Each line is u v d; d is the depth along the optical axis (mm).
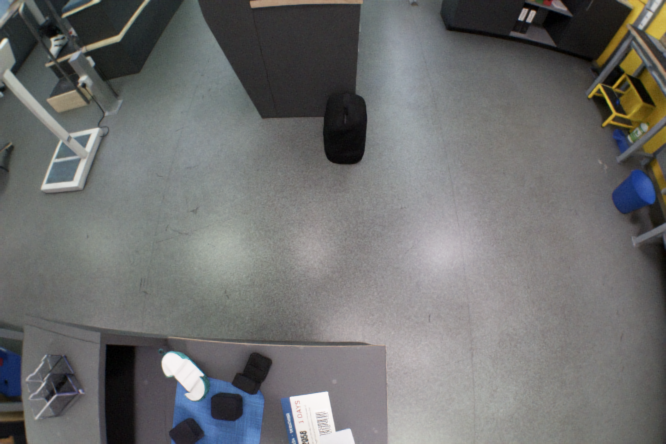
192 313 1469
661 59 1323
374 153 1858
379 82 2095
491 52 2324
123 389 569
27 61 2482
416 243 1650
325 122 1607
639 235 1711
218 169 1791
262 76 1594
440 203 1744
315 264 1592
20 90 1019
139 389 574
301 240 1639
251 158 1824
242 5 1155
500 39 2422
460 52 2288
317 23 1288
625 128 2116
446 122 1975
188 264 1566
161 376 592
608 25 1928
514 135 1967
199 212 1682
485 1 2024
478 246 1652
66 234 1594
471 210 1734
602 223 1735
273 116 1928
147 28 2122
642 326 1459
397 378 1388
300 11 1219
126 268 1537
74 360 379
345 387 608
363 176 1795
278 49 1424
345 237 1652
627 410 1252
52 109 2046
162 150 1843
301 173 1791
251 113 1960
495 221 1713
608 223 1737
